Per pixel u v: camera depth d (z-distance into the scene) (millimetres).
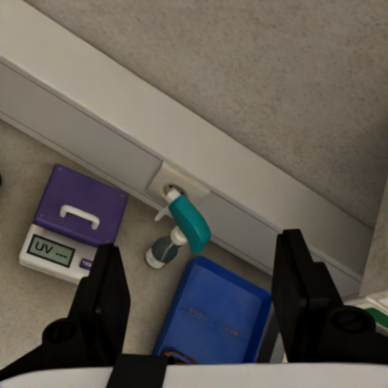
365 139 493
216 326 648
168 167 535
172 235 533
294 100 483
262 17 411
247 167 570
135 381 72
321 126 501
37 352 112
